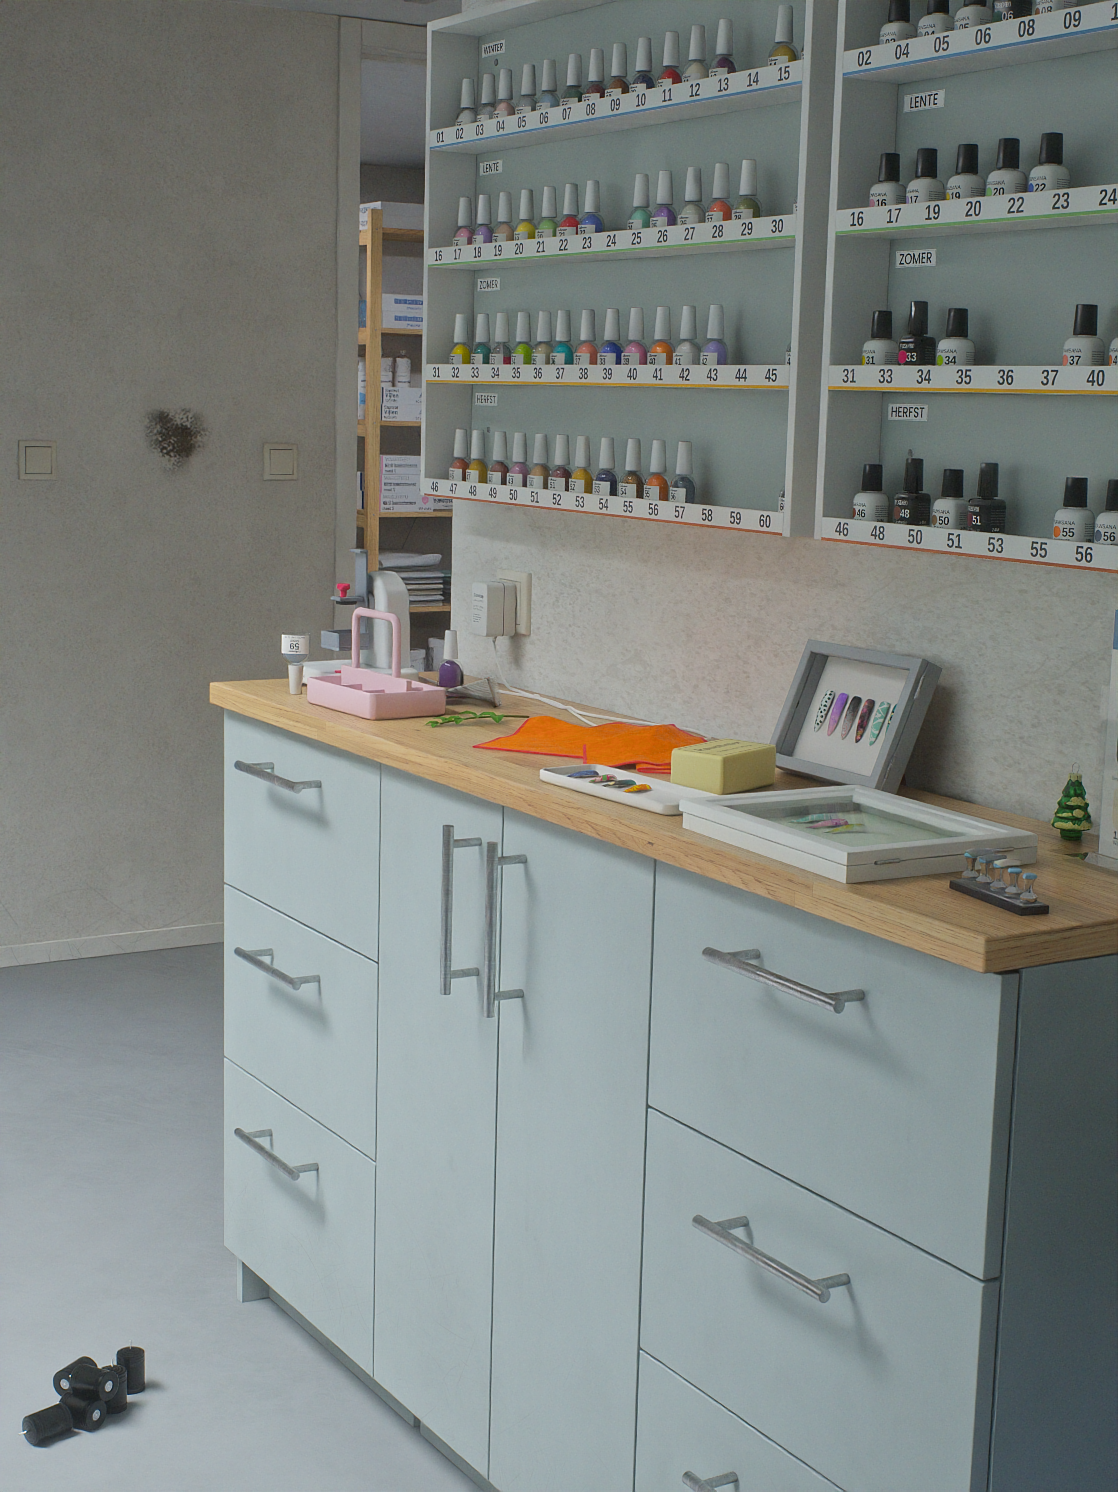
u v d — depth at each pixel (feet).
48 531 14.867
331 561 16.016
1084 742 6.498
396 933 7.971
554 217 8.690
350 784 8.226
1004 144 6.397
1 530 14.696
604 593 8.749
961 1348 5.397
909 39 6.587
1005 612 6.755
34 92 14.352
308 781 8.429
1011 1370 5.407
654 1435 6.660
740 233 7.383
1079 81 6.312
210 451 15.388
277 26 15.155
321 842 8.487
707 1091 6.290
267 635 15.841
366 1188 8.337
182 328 15.138
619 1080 6.702
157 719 15.497
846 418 7.091
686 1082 6.382
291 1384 8.918
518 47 9.006
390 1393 8.729
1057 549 6.187
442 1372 7.879
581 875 6.818
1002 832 5.972
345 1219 8.522
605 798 6.754
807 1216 5.913
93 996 14.491
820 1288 5.666
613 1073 6.730
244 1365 9.080
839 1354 5.829
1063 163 6.387
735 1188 6.200
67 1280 9.893
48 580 14.921
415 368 26.180
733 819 6.110
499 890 7.280
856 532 6.954
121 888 15.556
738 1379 6.249
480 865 7.383
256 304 15.396
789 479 7.238
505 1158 7.365
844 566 7.422
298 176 15.410
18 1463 8.207
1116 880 5.791
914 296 6.990
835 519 7.042
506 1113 7.338
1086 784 6.502
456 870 7.535
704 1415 6.414
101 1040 13.524
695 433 8.090
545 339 8.743
